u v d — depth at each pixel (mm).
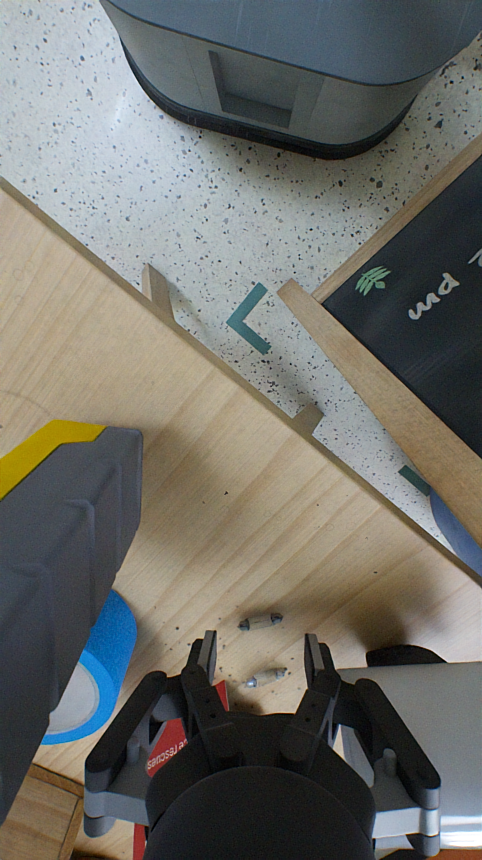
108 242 751
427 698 230
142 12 400
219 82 536
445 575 274
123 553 194
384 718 182
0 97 674
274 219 731
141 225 739
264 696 323
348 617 290
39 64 656
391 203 718
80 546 133
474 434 318
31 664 108
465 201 514
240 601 286
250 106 599
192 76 507
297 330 804
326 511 257
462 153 578
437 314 428
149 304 224
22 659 102
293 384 846
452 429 334
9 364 225
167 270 767
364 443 893
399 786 159
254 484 251
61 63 655
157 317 216
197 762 159
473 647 298
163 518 261
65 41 645
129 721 178
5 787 104
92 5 629
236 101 597
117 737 169
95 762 158
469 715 221
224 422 236
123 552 193
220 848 106
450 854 1320
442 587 278
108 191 720
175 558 273
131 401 232
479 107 666
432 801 150
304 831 111
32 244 202
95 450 174
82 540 135
